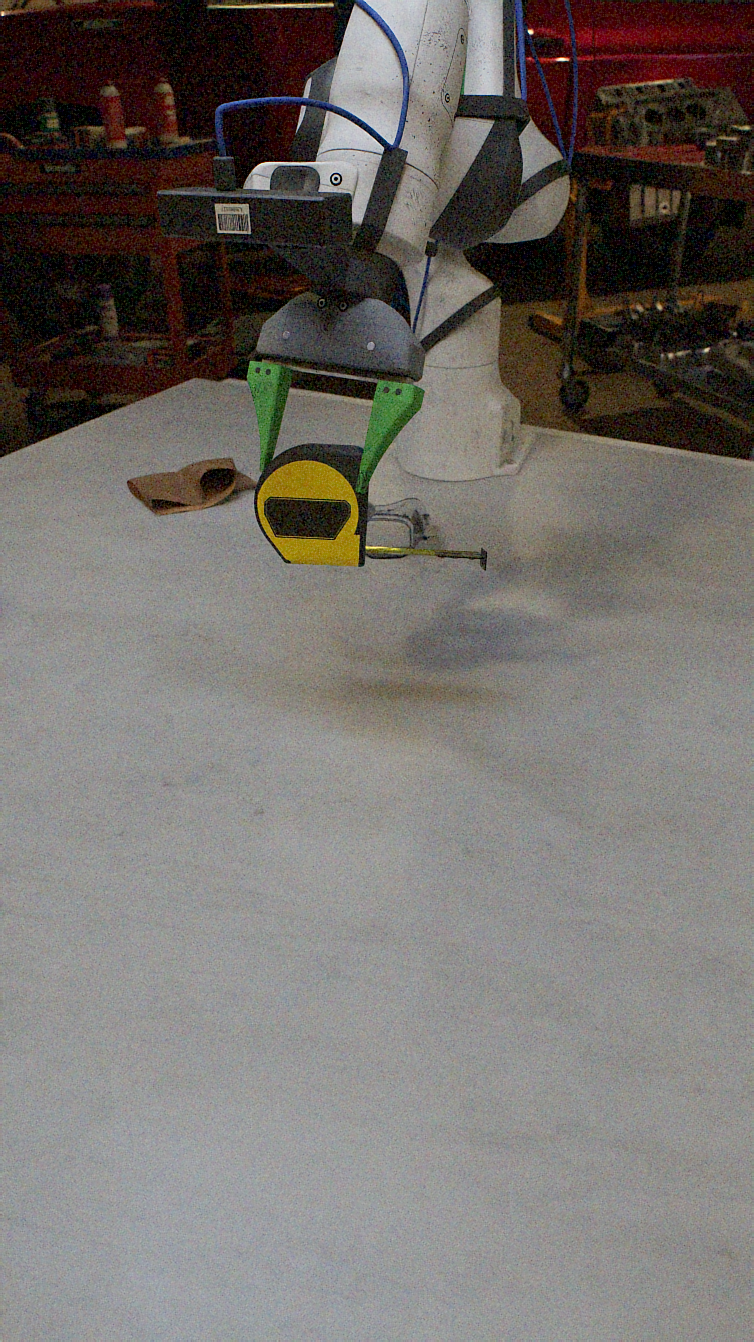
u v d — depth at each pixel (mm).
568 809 669
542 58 5015
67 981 550
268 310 4952
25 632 893
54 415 3833
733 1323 392
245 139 4689
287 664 837
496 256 6775
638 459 1247
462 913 589
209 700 792
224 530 1080
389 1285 408
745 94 5562
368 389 4048
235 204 530
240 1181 449
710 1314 396
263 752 731
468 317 1087
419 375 636
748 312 5174
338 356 641
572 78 5139
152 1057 506
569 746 730
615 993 536
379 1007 531
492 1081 491
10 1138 468
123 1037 517
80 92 4298
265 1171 453
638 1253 417
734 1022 518
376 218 604
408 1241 424
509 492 1159
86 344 3692
